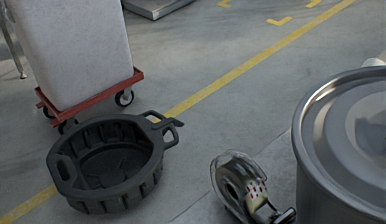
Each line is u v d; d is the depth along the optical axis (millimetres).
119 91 1945
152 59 2385
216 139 1798
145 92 2142
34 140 1966
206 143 1788
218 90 2069
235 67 2205
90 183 1696
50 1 1556
